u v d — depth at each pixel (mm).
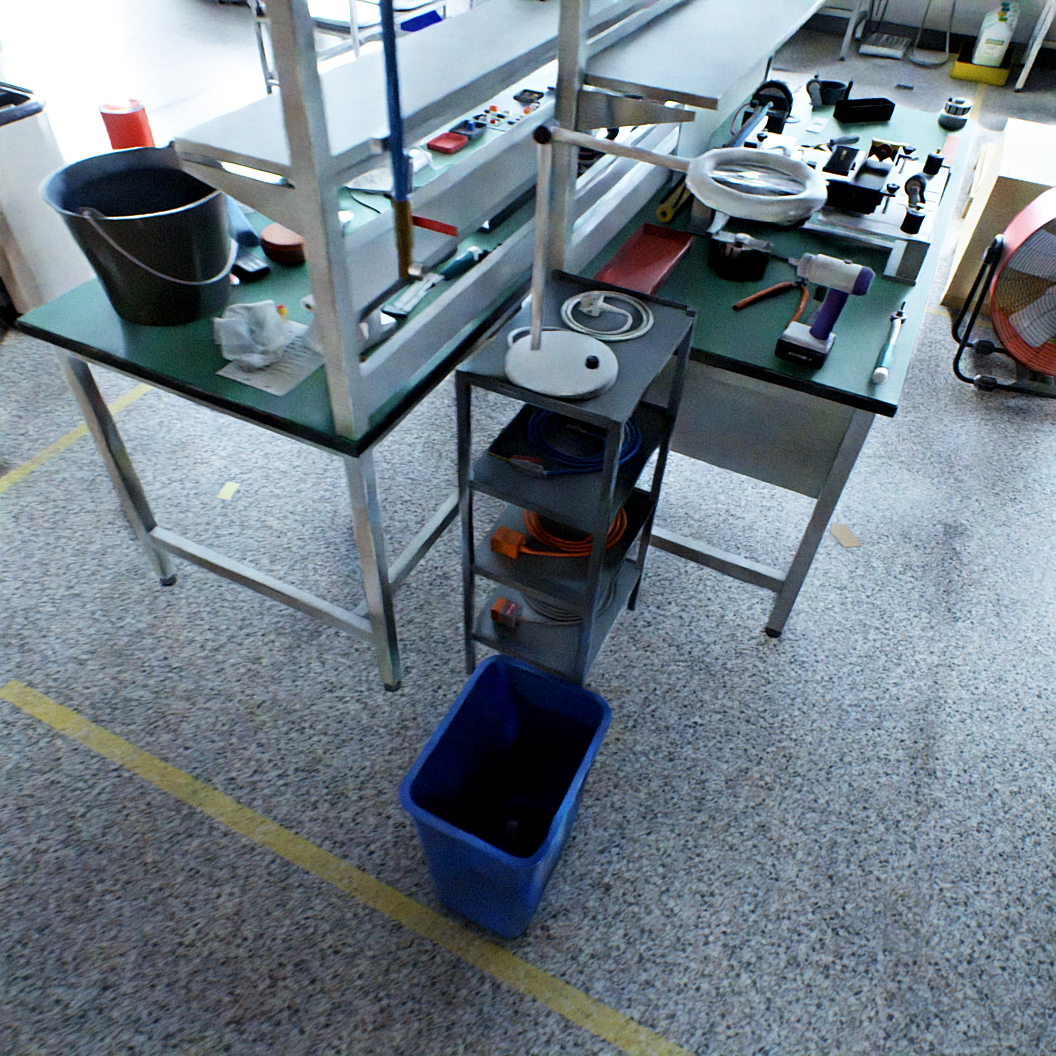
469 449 1450
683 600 2152
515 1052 1407
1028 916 1604
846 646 2064
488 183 1438
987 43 5419
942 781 1806
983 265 2810
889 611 2153
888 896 1622
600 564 1480
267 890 1584
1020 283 3114
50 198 1423
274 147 1116
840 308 1488
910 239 1762
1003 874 1662
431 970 1494
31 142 2685
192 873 1602
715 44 1568
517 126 1531
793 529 2361
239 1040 1404
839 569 2254
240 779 1746
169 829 1663
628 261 1845
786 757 1833
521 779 1687
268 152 1103
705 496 2448
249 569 1902
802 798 1764
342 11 4078
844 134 2499
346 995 1460
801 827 1717
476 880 1356
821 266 1448
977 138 4770
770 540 2325
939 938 1568
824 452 1712
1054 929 1588
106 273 1459
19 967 1472
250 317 1506
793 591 1940
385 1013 1442
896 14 6069
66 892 1567
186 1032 1410
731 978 1504
